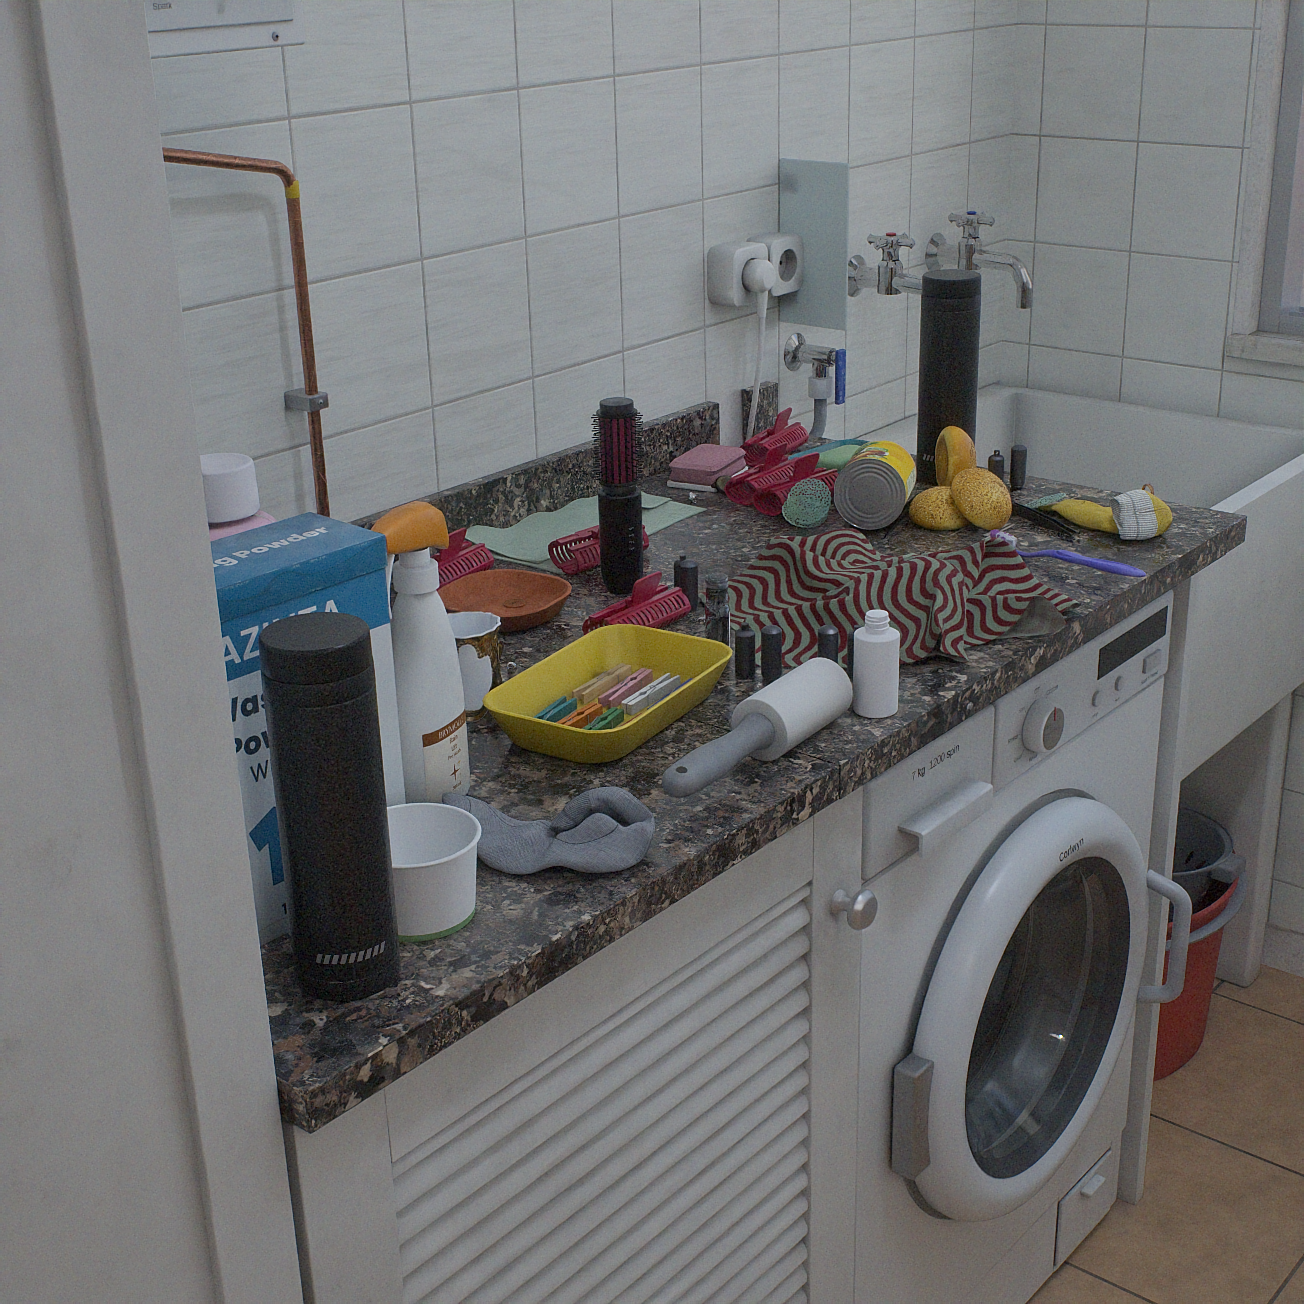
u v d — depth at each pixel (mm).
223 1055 1023
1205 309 2549
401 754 1255
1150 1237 2251
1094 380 2690
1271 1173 2356
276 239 1691
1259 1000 2722
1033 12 2577
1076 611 1721
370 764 1095
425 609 1322
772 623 1667
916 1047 1731
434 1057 1164
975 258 2519
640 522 1777
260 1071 1048
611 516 1763
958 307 2020
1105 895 1969
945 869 1719
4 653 868
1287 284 2515
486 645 1510
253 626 1136
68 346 858
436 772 1350
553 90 1922
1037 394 2704
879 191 2428
